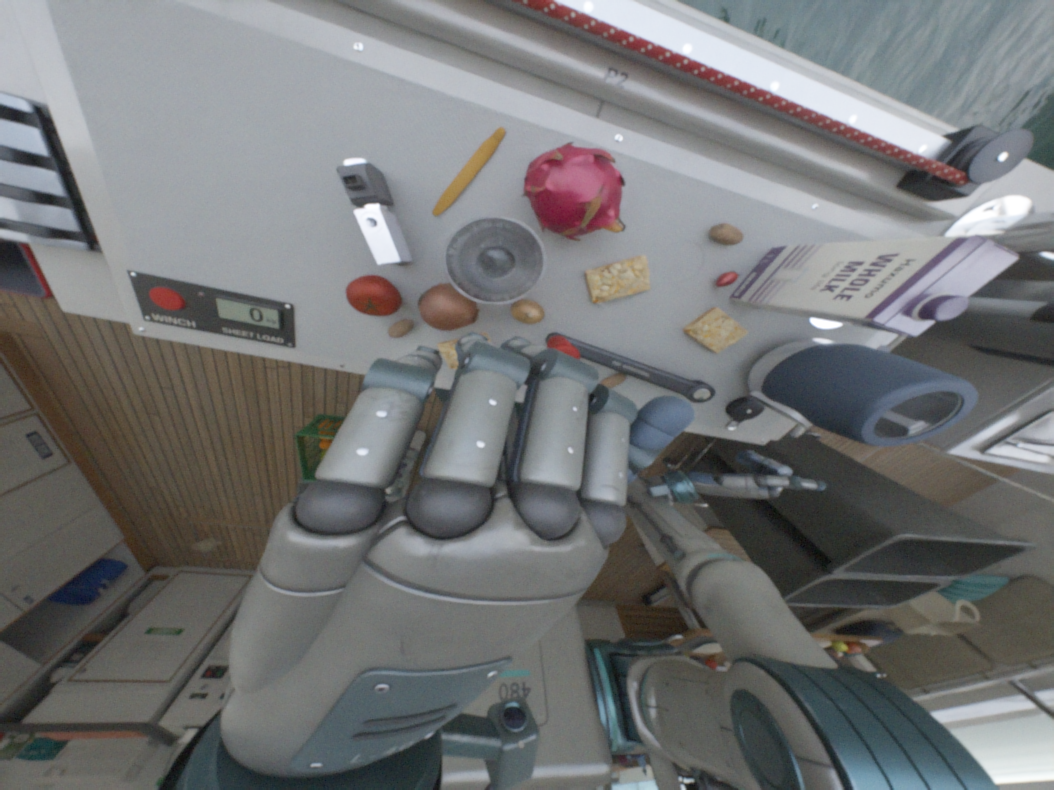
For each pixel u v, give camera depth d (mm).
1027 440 960
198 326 426
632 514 433
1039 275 741
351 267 392
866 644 1764
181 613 2061
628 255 396
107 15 265
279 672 60
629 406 96
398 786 70
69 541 1646
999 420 908
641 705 315
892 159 345
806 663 194
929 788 139
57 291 435
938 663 2062
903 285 255
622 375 488
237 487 1818
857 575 938
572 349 345
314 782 67
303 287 404
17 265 553
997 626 1903
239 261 383
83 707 1630
